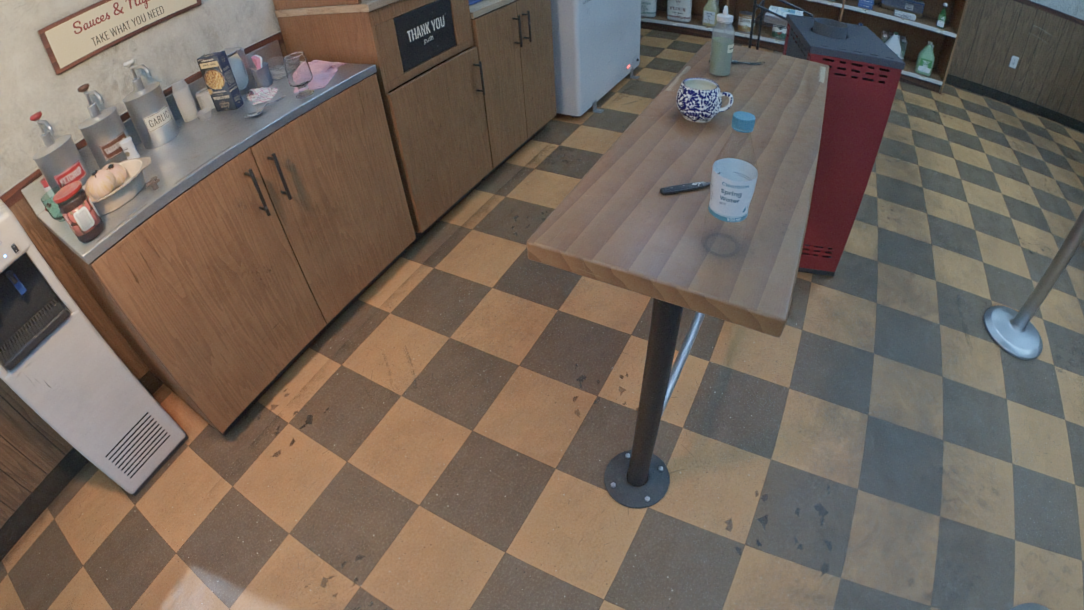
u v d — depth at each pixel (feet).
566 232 2.791
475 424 5.553
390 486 5.048
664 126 3.656
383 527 4.722
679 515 4.649
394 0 5.543
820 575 4.036
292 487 5.044
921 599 3.671
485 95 7.854
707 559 4.305
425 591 4.256
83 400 4.116
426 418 5.637
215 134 4.699
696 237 2.701
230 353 5.063
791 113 3.809
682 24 14.945
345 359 6.315
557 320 6.582
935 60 12.521
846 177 5.764
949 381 5.362
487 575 4.355
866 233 7.509
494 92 8.042
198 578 4.254
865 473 4.701
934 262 6.928
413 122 6.616
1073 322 5.758
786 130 3.586
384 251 6.941
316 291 6.011
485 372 6.059
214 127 4.856
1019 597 3.414
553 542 4.557
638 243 2.690
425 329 6.608
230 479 5.103
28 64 3.479
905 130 10.224
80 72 4.021
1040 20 9.874
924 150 9.537
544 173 9.151
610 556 4.420
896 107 11.180
